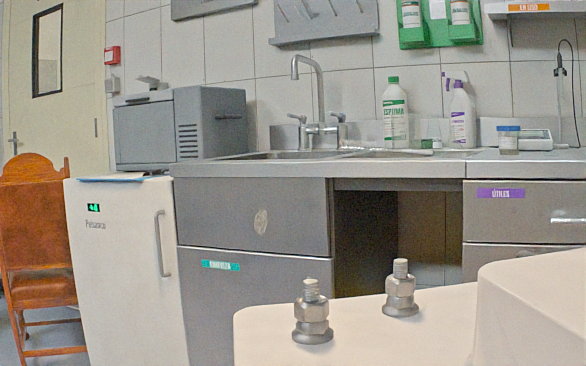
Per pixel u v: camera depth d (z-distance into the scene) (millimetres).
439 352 287
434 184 1153
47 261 1878
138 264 1608
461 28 1538
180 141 1734
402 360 281
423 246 1784
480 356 246
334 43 1838
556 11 1290
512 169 1041
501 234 1069
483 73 1616
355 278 1415
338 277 1299
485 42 1597
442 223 1744
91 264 1722
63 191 1866
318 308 314
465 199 1098
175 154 1754
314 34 1797
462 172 1092
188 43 2126
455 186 1132
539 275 236
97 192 1657
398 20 1706
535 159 1038
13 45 2743
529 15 1464
